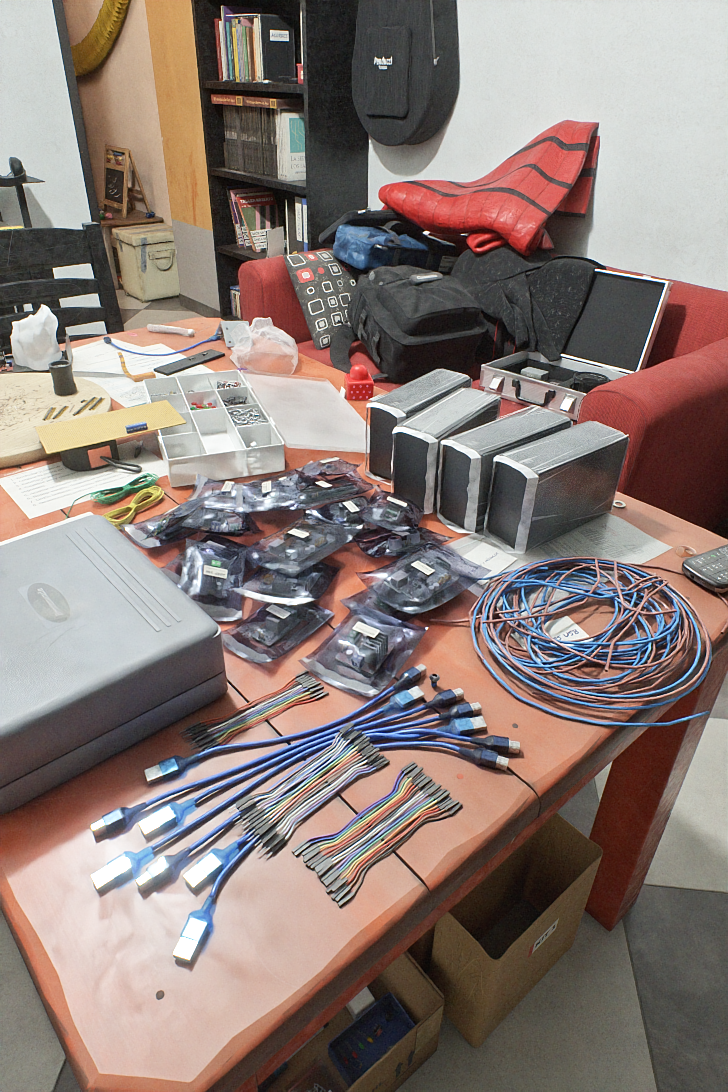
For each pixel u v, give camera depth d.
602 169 2.296
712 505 1.969
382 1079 0.969
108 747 0.593
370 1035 1.086
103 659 0.585
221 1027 0.437
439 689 0.679
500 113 2.515
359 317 2.277
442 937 1.027
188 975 0.462
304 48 2.711
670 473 1.674
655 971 1.175
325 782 0.592
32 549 0.717
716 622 0.769
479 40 2.483
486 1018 1.030
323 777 0.583
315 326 2.449
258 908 0.500
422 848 0.540
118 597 0.654
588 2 2.156
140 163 4.725
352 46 2.815
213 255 3.936
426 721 0.637
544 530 0.871
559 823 1.128
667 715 0.967
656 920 1.246
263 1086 1.015
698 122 2.032
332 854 0.533
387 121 2.726
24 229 1.616
